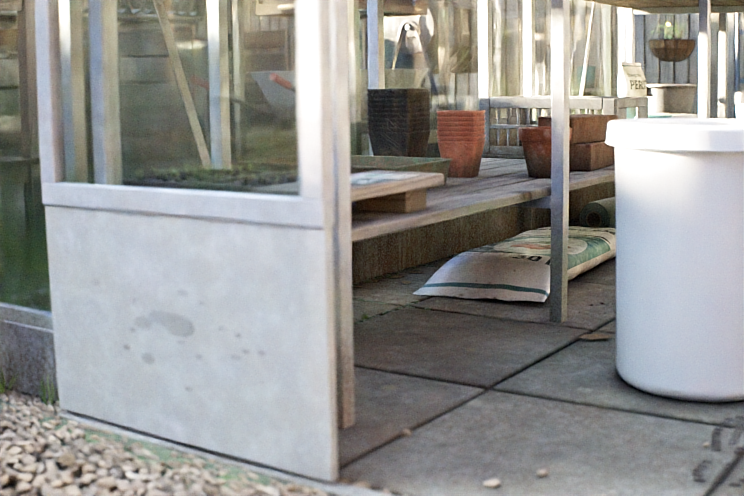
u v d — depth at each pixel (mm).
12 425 1490
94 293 1458
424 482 1283
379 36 2560
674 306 1542
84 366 1496
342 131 1423
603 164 2519
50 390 1620
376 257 2619
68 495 1237
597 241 2655
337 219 1436
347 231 1452
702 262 1509
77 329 1493
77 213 1455
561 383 1687
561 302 2094
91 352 1482
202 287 1331
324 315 1223
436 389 1676
